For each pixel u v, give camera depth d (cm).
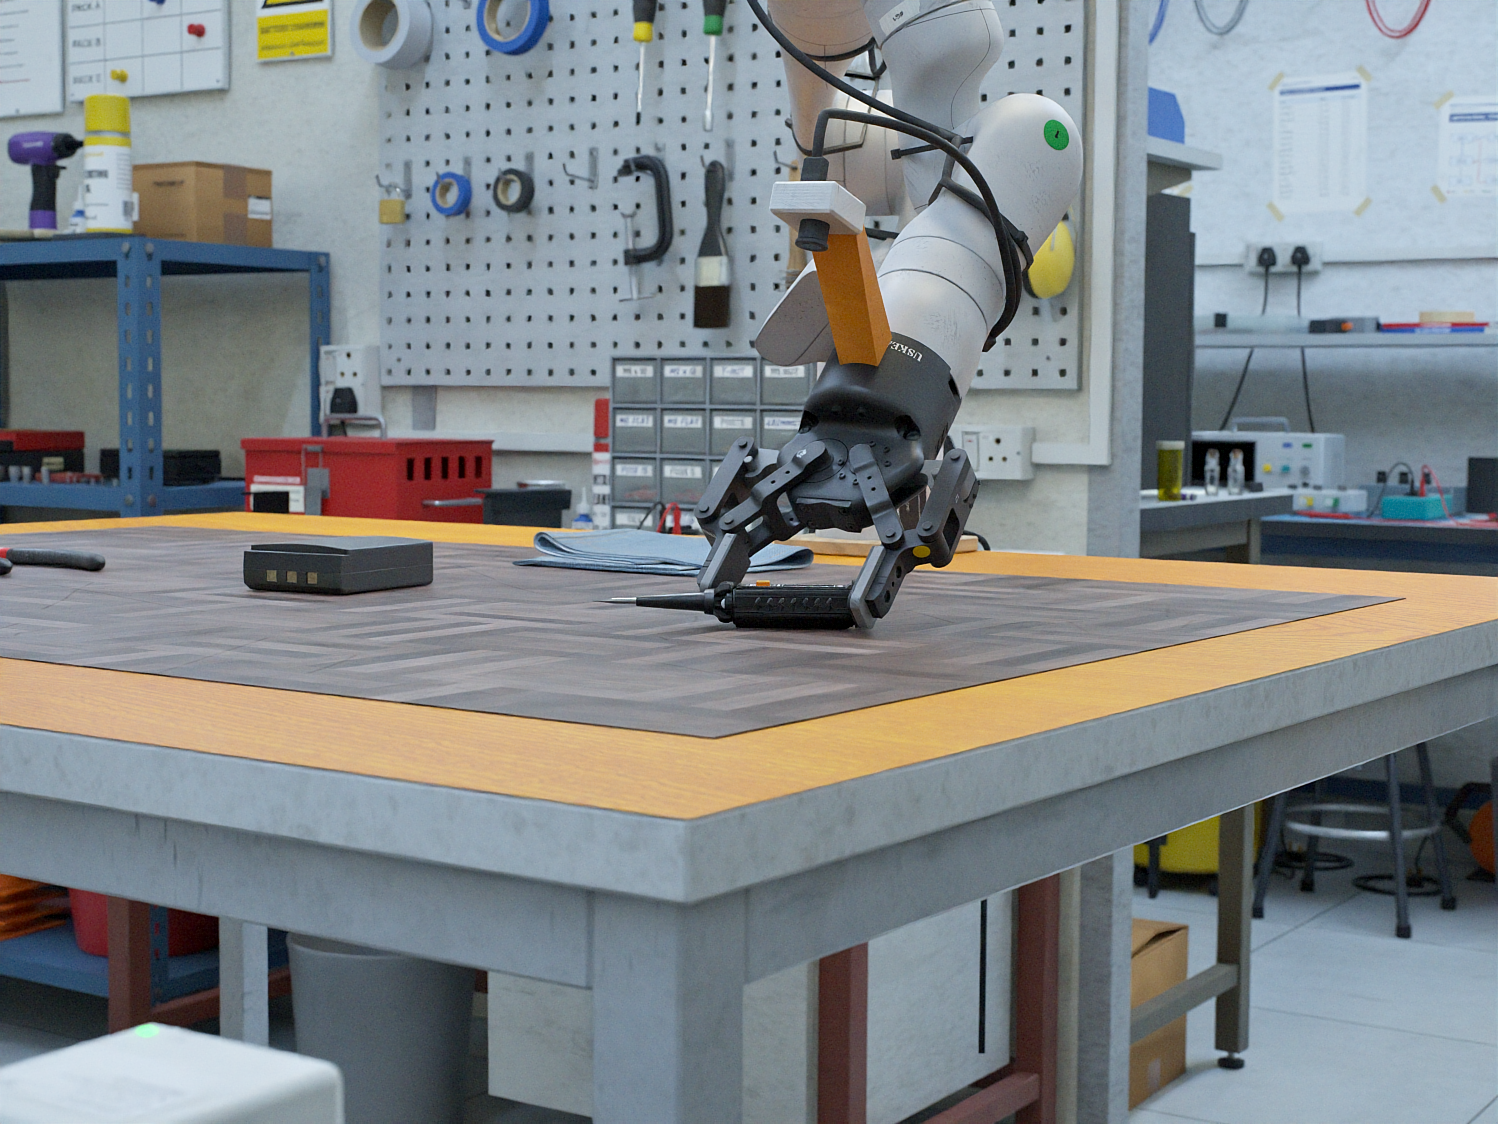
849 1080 241.3
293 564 133.0
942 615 122.6
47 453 353.0
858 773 72.0
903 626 116.6
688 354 312.4
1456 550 419.9
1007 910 280.2
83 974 331.3
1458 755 492.9
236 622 116.2
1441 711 120.1
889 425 118.7
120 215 326.1
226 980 220.3
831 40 153.6
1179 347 320.5
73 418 383.4
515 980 263.4
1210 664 101.9
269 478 317.4
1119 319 279.3
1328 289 502.7
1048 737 81.7
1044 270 274.5
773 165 303.3
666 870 64.6
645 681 93.7
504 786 69.1
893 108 129.7
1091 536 282.9
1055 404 285.0
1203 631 115.2
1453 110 485.7
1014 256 124.6
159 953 325.7
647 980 66.5
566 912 68.1
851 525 117.5
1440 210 488.5
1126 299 279.2
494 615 120.8
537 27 317.7
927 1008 264.0
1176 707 90.5
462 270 333.3
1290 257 500.9
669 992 66.1
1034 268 274.7
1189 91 517.6
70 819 81.1
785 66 159.4
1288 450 472.9
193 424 368.0
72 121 379.4
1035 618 121.3
